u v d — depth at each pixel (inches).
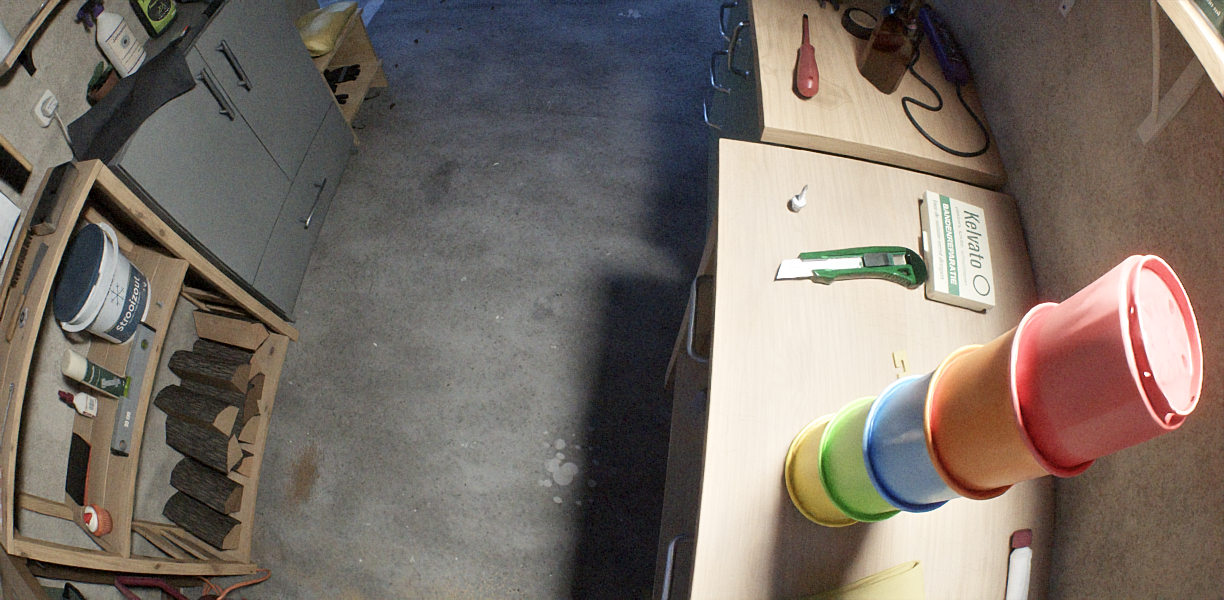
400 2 81.88
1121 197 13.10
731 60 34.06
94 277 25.18
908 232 20.21
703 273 29.19
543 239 60.48
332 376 53.48
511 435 51.40
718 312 18.74
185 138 32.61
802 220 20.34
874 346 18.16
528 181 63.83
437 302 57.27
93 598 24.16
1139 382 3.98
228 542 40.41
